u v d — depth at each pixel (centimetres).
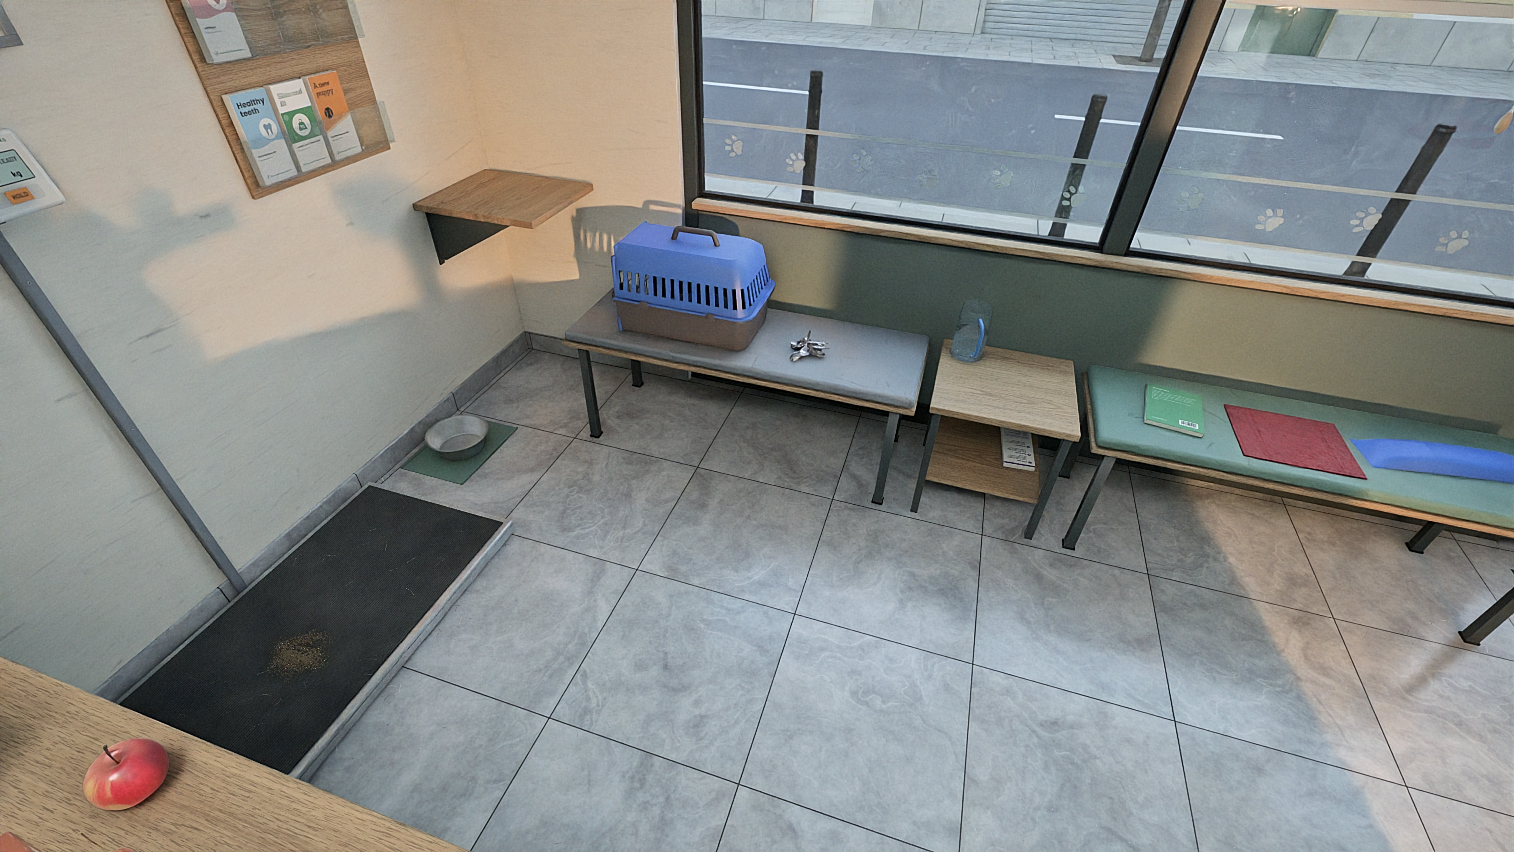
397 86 207.7
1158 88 180.3
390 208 214.8
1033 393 204.3
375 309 217.6
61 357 141.5
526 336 299.2
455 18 224.0
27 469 139.9
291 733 156.1
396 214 217.6
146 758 46.6
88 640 157.6
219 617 180.5
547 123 236.9
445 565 196.2
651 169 234.8
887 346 223.3
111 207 144.3
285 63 172.2
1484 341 190.4
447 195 228.9
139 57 143.5
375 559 197.4
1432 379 200.2
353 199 201.1
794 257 241.6
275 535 199.7
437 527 207.9
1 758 49.5
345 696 163.6
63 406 143.6
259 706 161.1
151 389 159.3
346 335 208.9
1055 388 206.7
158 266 155.2
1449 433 192.1
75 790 47.9
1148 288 210.2
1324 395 212.5
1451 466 176.7
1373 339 198.9
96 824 46.2
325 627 178.8
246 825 46.3
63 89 132.8
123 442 155.9
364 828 46.3
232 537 186.7
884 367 213.1
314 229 191.0
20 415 137.0
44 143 131.8
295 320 191.3
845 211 226.8
